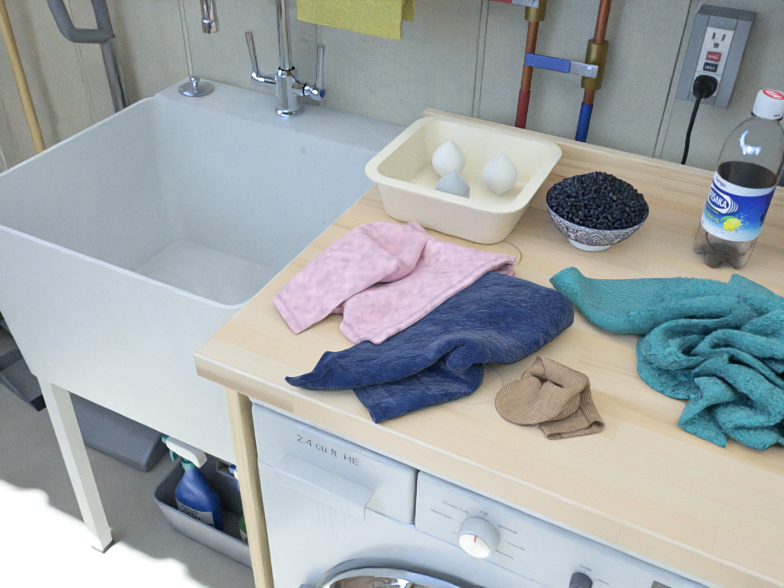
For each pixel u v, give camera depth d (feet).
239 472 3.310
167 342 3.515
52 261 3.560
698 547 2.150
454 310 2.745
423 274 2.962
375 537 3.097
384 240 3.209
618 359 2.760
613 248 3.323
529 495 2.333
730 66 3.434
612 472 2.354
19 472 6.093
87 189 4.527
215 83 4.991
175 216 5.236
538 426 2.498
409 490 2.802
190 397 3.718
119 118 4.616
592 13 3.738
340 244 3.061
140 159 4.853
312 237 4.799
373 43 4.372
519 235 3.391
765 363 2.536
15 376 6.929
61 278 3.614
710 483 2.327
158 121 4.874
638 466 2.374
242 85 4.971
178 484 5.478
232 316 3.190
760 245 3.361
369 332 2.717
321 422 2.617
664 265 3.228
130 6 5.042
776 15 3.387
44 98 5.931
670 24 3.604
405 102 4.485
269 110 4.680
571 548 2.561
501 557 2.764
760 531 2.195
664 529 2.195
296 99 4.578
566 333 2.869
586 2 3.723
